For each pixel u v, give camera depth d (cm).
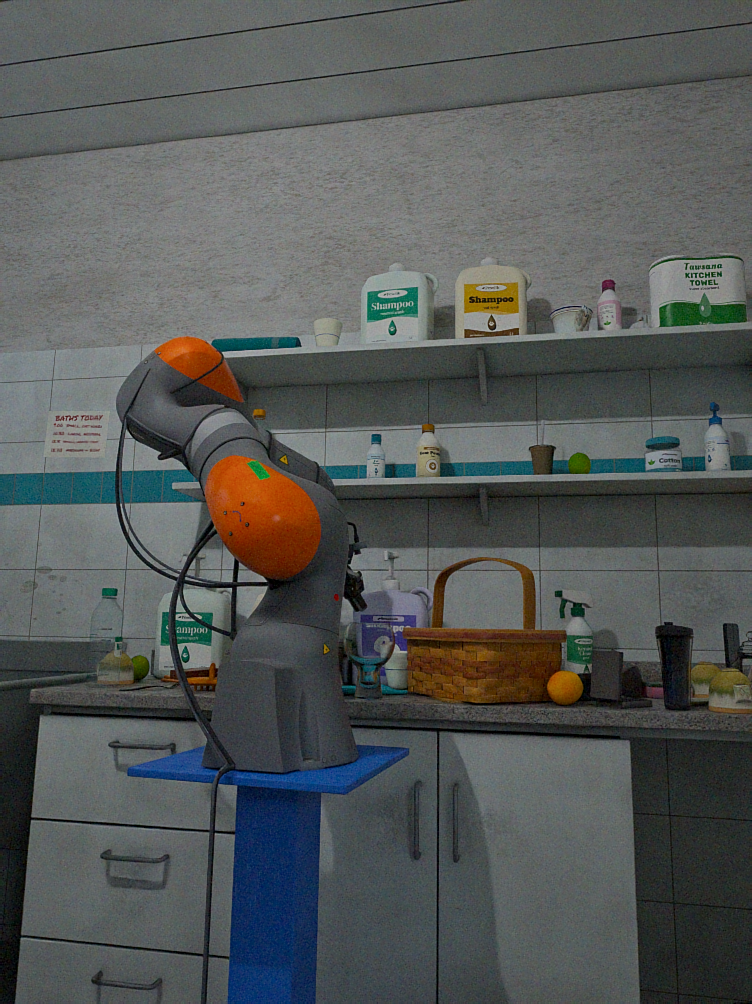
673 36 199.2
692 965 178.4
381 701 148.7
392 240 225.4
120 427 231.2
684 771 185.6
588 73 213.0
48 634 224.3
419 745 146.6
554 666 150.8
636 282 209.2
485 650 144.5
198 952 148.0
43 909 155.4
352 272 226.2
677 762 186.2
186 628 198.1
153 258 240.2
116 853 154.4
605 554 197.7
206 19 196.1
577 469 185.3
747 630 188.2
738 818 181.7
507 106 225.5
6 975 187.0
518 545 202.4
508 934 138.0
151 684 180.3
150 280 239.0
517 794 141.7
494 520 204.7
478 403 211.0
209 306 233.5
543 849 139.3
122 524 131.7
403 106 227.7
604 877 136.5
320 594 120.0
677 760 186.3
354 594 171.7
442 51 205.7
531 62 209.2
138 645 218.3
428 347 189.7
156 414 135.3
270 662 109.0
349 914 143.8
